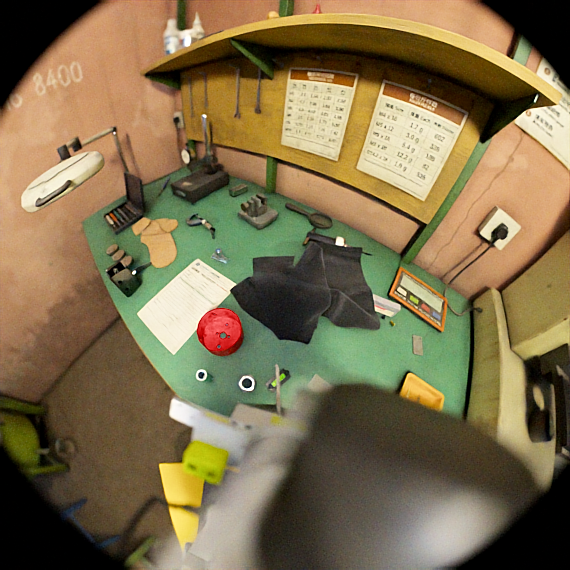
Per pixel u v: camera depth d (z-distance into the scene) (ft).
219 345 1.108
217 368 1.018
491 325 1.081
